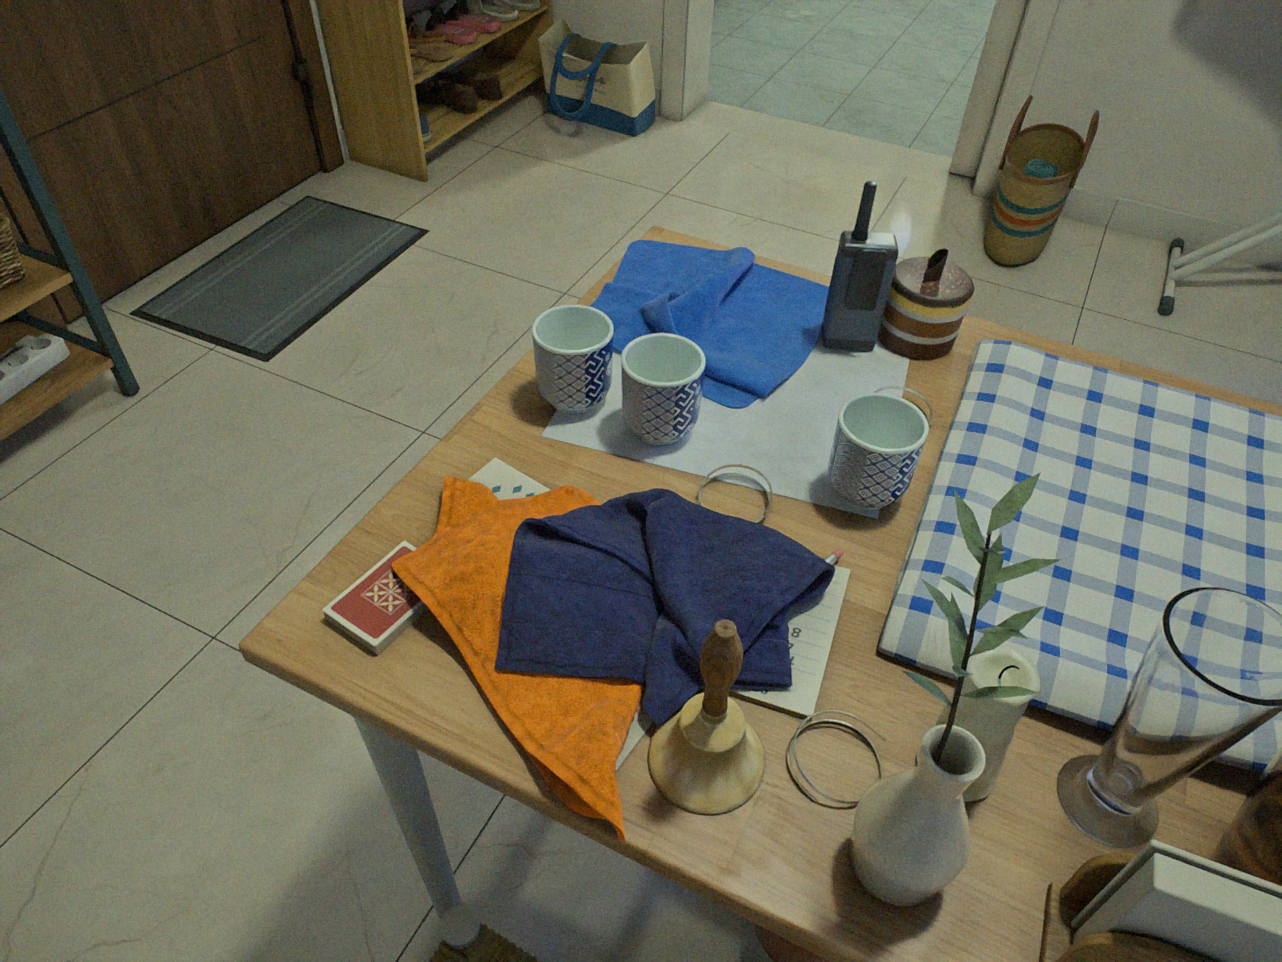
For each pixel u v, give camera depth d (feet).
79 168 6.822
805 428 2.959
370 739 2.752
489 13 9.498
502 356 7.137
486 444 2.860
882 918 1.903
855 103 10.669
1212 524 2.670
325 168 9.046
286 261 7.920
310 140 8.770
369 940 4.141
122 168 7.131
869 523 2.681
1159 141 8.211
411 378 6.913
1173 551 2.591
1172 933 1.611
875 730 2.147
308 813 4.541
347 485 6.114
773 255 8.298
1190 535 2.636
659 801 2.065
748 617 2.270
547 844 4.473
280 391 6.758
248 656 2.328
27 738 4.769
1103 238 8.708
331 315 7.435
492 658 2.261
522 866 4.395
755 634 2.249
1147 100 8.052
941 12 12.923
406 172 9.041
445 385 6.869
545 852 4.446
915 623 2.333
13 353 6.332
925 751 1.645
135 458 6.223
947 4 13.165
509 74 10.247
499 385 3.062
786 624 2.341
